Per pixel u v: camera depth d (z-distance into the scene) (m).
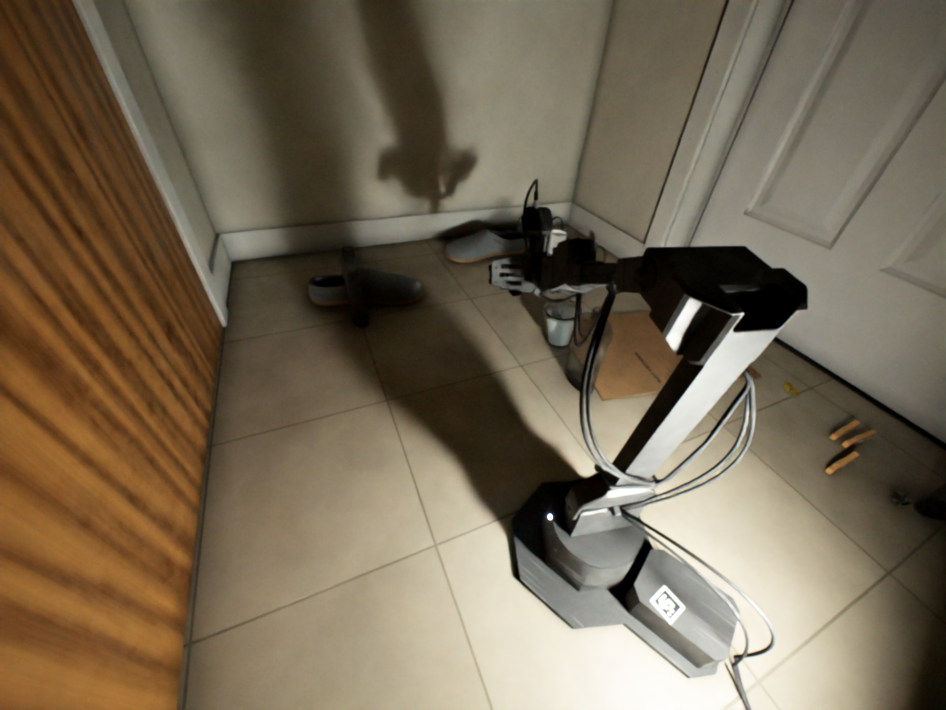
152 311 0.551
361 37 0.944
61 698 0.263
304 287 1.048
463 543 0.544
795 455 0.708
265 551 0.517
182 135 0.918
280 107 0.964
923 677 0.452
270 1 0.840
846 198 0.812
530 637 0.462
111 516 0.362
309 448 0.649
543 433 0.709
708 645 0.421
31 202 0.353
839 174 0.810
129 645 0.343
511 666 0.439
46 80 0.417
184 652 0.427
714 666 0.443
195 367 0.663
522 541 0.543
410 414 0.723
